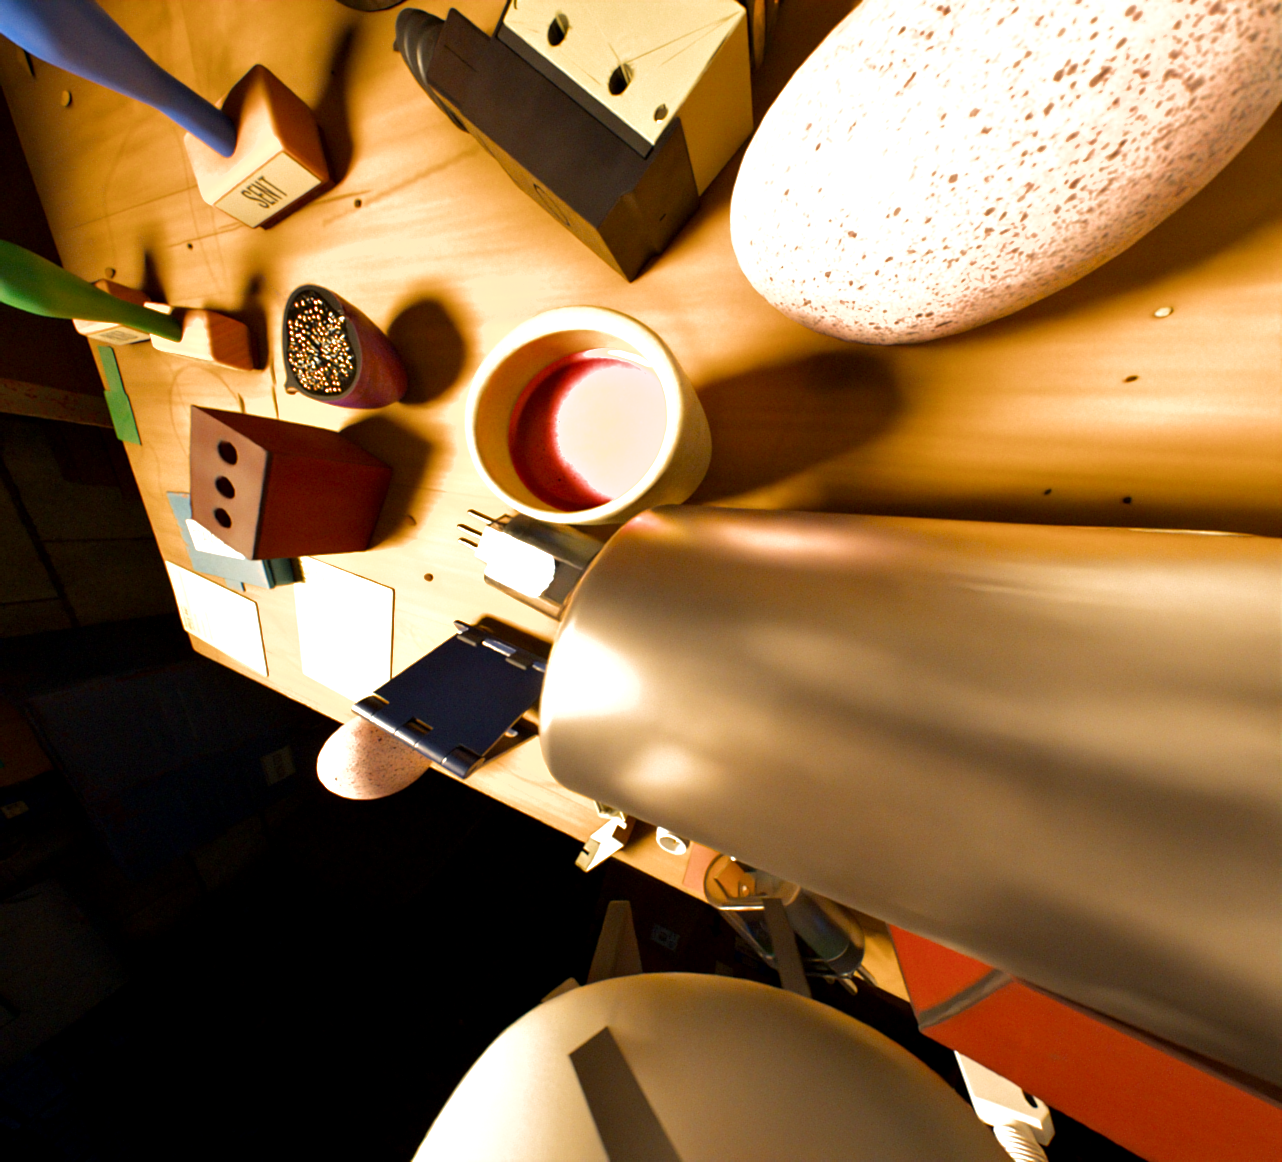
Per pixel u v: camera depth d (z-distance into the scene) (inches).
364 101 4.96
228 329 6.78
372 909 26.72
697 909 31.10
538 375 3.38
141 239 7.66
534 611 6.61
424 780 37.59
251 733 36.21
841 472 4.16
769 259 2.75
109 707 26.90
